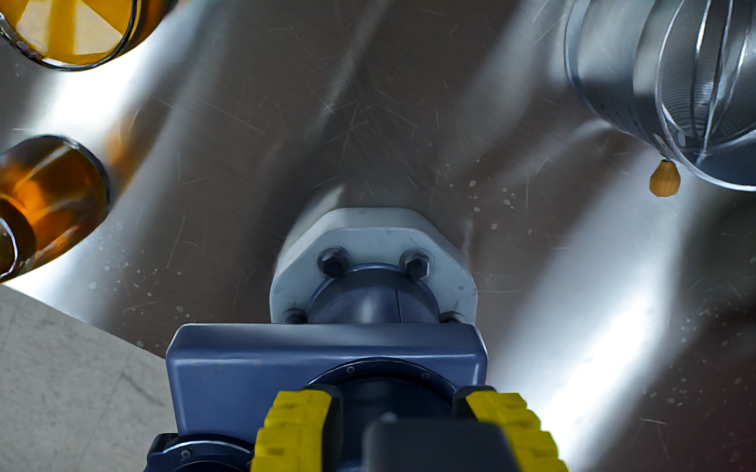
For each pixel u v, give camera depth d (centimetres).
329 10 41.9
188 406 35.3
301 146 46.4
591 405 56.9
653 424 57.7
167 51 43.5
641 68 31.2
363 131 45.7
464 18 41.8
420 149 46.2
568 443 59.2
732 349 53.6
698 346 53.5
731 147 37.4
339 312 40.8
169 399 171.9
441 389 34.0
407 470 8.8
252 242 50.2
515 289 51.5
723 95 42.7
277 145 46.4
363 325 35.9
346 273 45.8
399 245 45.0
